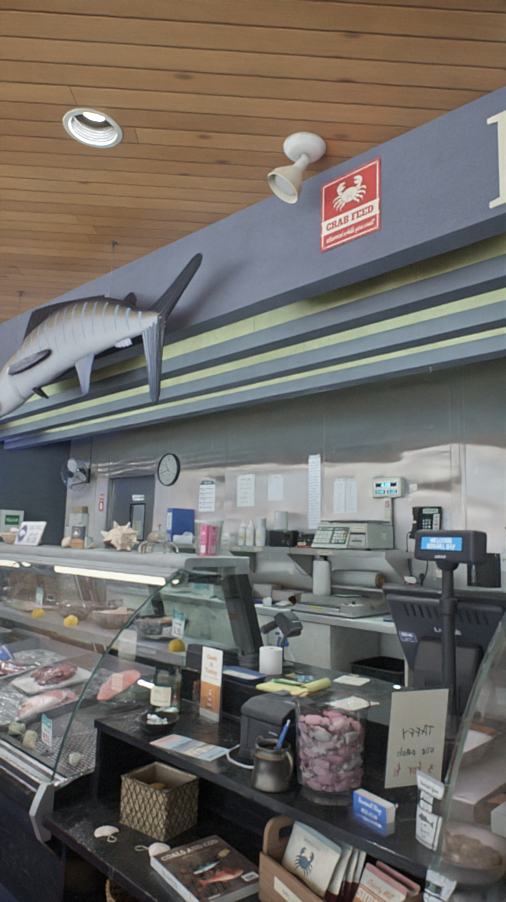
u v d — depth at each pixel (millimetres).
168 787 1717
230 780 1392
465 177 1793
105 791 1802
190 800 1631
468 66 1674
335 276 2130
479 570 3576
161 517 6006
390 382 4288
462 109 1828
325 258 2150
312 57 1674
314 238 2200
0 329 4247
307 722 1350
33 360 3129
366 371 3418
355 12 1520
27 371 3241
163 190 2400
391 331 2858
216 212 2547
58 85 1843
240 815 1658
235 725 1798
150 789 1598
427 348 3157
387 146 2014
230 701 1863
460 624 1513
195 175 2282
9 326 4138
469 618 1486
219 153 2137
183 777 1689
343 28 1571
